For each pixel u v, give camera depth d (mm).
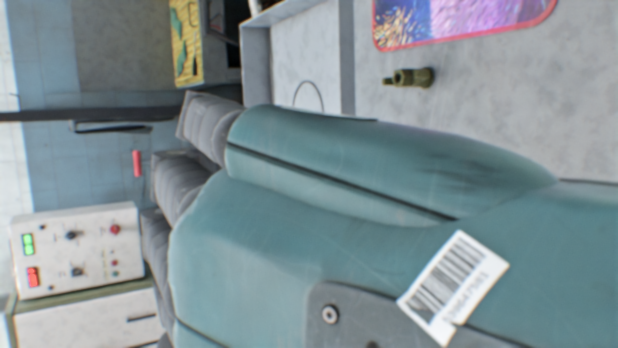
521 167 71
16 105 2740
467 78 460
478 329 60
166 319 135
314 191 81
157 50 3046
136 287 2170
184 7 2663
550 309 57
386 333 68
